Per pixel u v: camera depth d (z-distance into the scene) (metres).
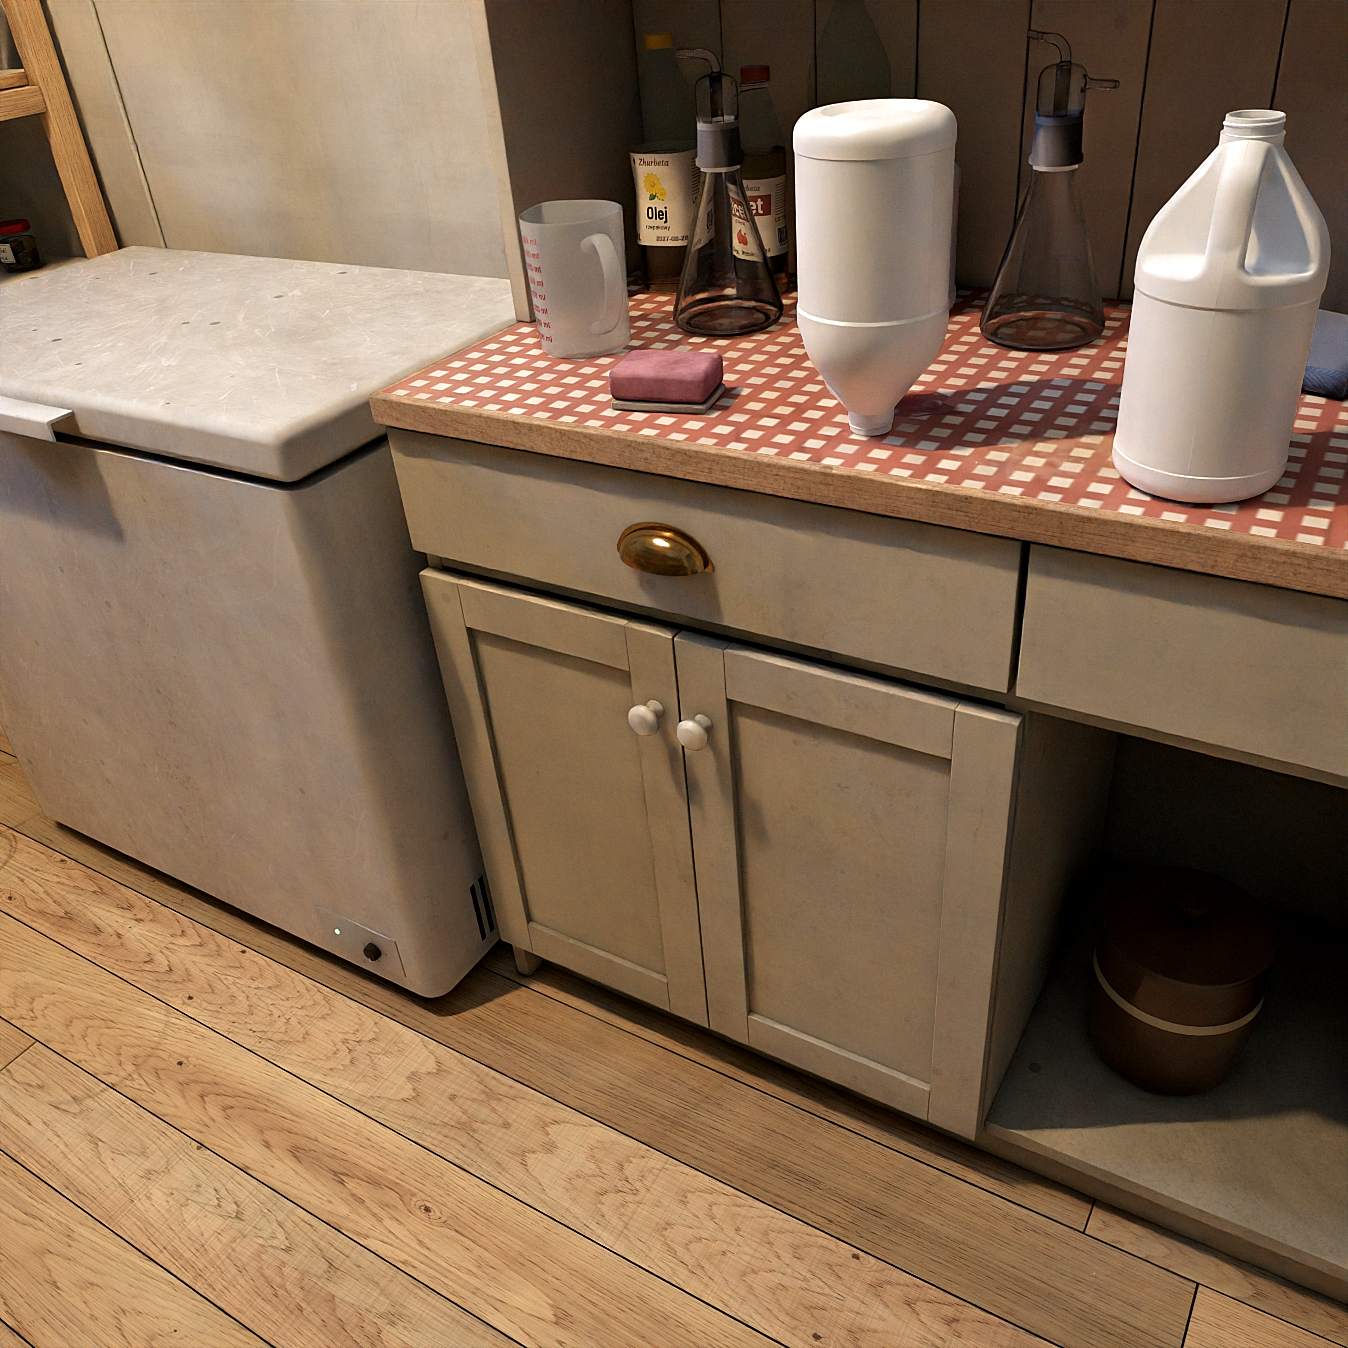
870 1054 1.323
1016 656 0.971
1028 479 0.894
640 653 1.172
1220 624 0.845
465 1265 1.307
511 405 1.111
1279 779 1.424
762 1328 1.225
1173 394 0.800
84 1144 1.475
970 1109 1.268
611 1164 1.399
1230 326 0.759
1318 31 1.033
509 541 1.188
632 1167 1.393
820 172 0.849
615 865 1.390
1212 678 0.869
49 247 2.203
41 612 1.589
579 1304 1.261
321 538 1.206
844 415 1.028
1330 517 0.809
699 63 1.342
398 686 1.355
